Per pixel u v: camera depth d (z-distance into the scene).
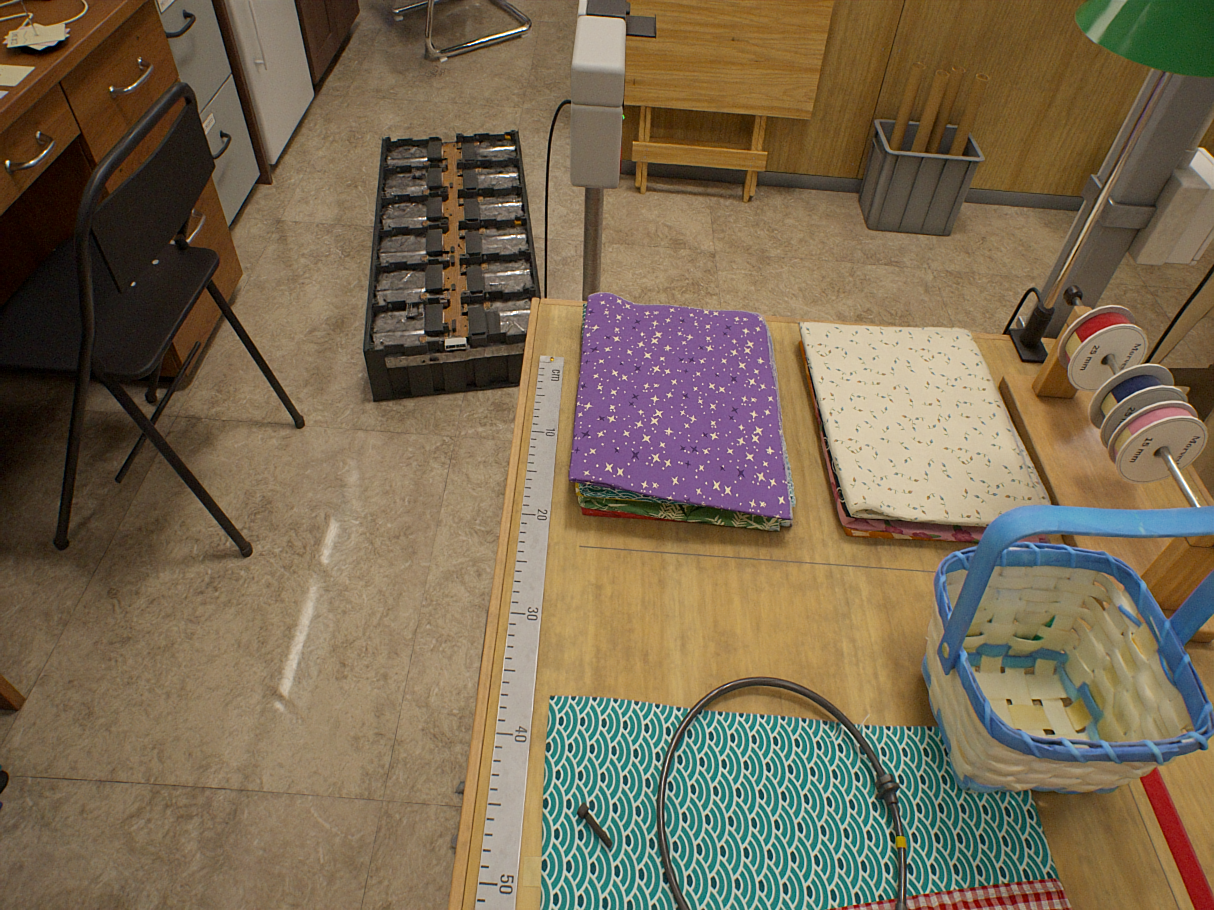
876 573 0.728
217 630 1.550
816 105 2.527
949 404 0.836
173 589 1.603
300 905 1.252
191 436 1.868
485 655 0.656
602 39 1.094
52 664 1.489
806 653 0.672
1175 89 0.778
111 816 1.323
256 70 2.413
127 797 1.343
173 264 1.538
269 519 1.726
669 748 0.605
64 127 1.461
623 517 0.754
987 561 0.492
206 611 1.575
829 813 0.587
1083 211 0.915
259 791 1.359
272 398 1.960
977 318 2.313
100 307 1.446
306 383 2.000
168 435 1.866
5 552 1.641
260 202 2.512
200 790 1.356
